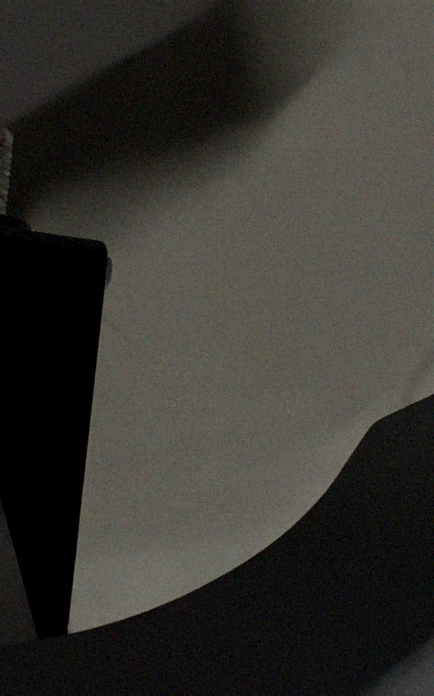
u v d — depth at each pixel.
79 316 0.304
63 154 0.388
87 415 0.303
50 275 0.304
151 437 0.388
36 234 0.305
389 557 0.189
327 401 0.399
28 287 0.303
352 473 0.207
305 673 0.175
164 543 0.386
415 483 0.204
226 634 0.182
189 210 0.395
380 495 0.202
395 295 0.406
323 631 0.180
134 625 0.186
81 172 0.389
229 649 0.180
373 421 0.401
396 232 0.407
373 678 0.173
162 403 0.389
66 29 0.391
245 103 0.400
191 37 0.398
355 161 0.406
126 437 0.386
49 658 0.183
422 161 0.410
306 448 0.397
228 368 0.394
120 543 0.384
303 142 0.403
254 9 0.403
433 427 0.218
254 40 0.402
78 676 0.180
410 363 0.405
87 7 0.393
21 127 0.386
